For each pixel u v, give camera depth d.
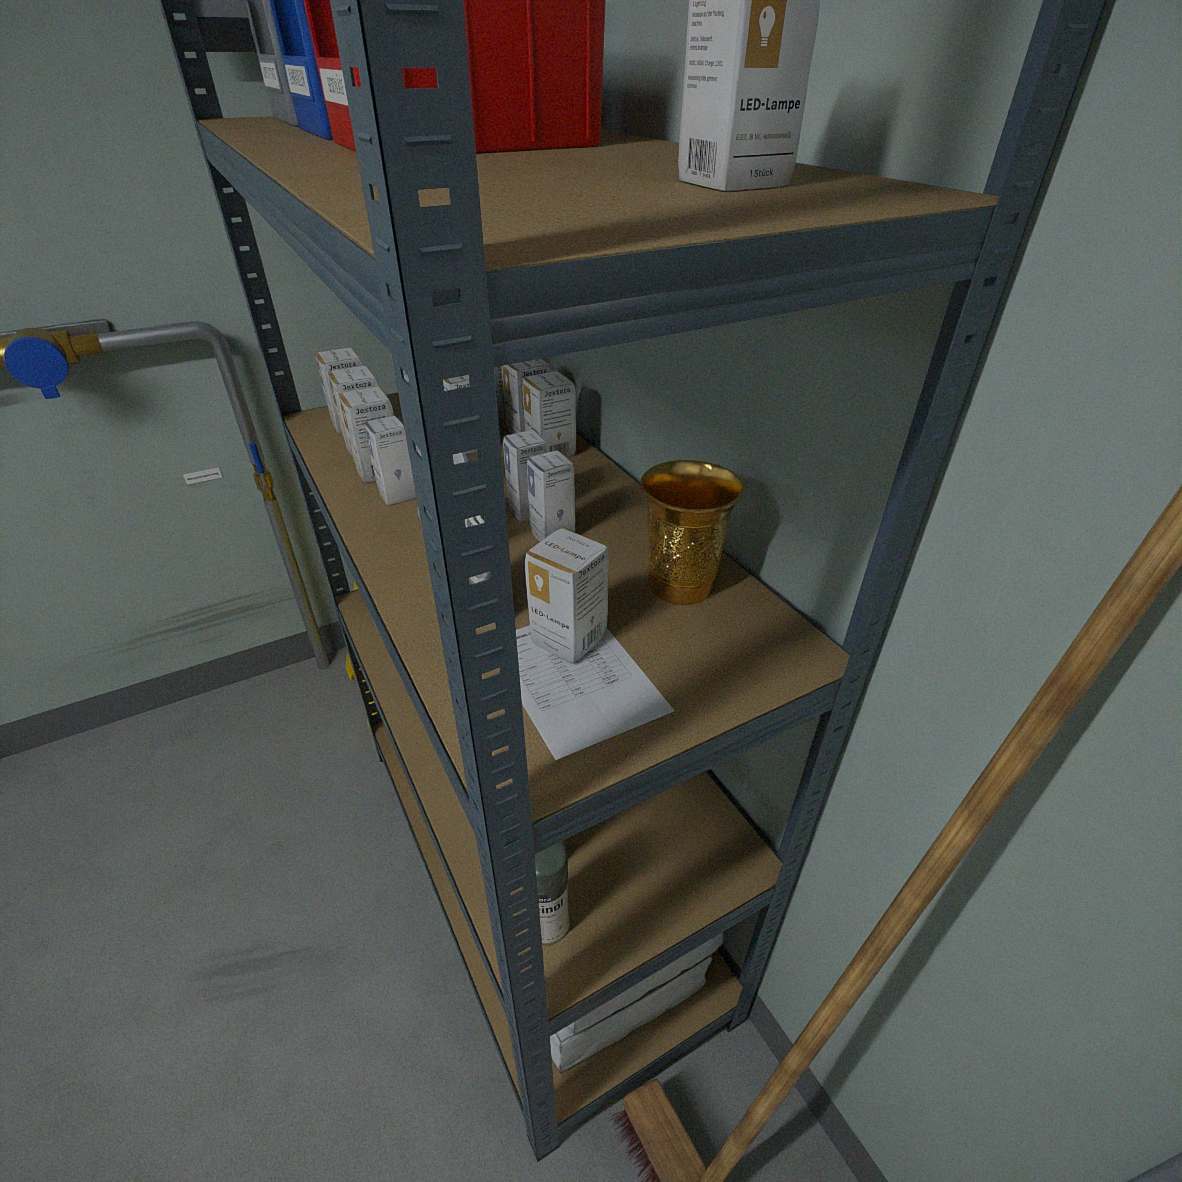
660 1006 1.146
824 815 0.876
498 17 0.583
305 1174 1.092
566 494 0.843
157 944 1.370
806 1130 1.139
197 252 1.362
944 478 0.580
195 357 1.458
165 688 1.839
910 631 0.662
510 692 0.460
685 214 0.406
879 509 0.651
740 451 0.806
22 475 1.422
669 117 0.742
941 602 0.621
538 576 0.668
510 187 0.482
